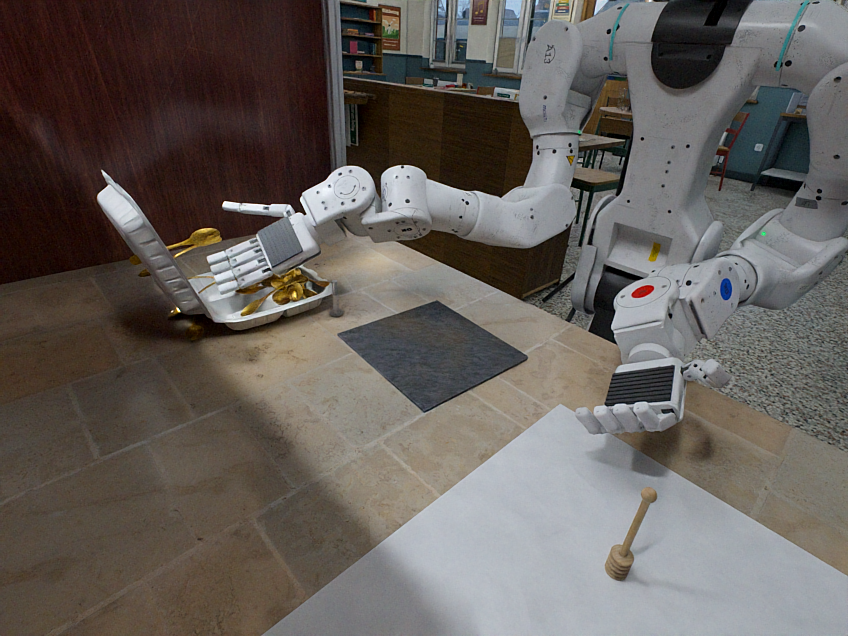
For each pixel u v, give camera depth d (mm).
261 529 431
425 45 8990
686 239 772
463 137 2279
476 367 674
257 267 738
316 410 578
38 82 736
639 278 882
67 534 415
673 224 777
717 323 595
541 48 785
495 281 2539
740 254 694
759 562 435
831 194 670
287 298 764
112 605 366
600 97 7026
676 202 758
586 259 912
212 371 632
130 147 855
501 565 416
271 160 1051
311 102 1062
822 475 538
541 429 574
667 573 419
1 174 748
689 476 523
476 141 2228
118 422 538
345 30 8130
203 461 496
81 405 558
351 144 2976
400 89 2493
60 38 733
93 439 513
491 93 6222
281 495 465
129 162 863
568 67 760
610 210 847
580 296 947
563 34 755
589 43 748
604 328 940
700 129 689
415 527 443
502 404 611
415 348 707
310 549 417
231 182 1008
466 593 392
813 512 490
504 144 2116
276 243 734
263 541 421
